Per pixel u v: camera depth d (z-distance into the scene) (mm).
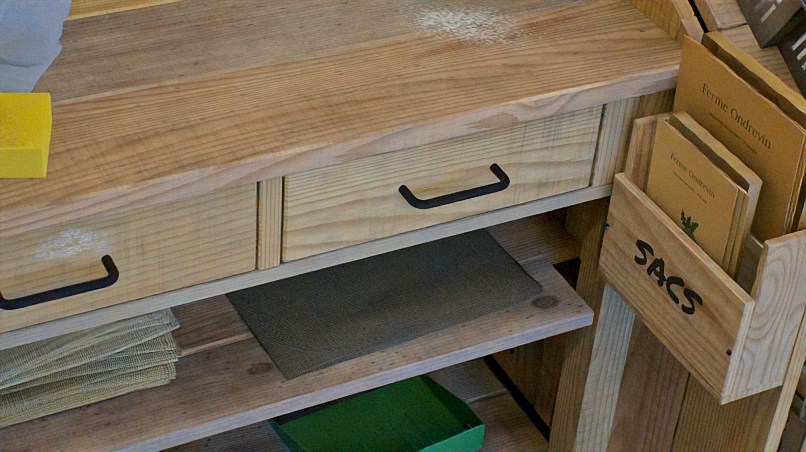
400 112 1547
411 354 1797
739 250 1598
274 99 1550
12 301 1409
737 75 1555
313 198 1554
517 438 2209
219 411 1698
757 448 1738
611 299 1871
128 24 1648
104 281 1443
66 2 1598
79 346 1640
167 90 1549
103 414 1682
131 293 1516
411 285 1884
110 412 1685
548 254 1971
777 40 1657
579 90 1612
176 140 1479
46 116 1436
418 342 1814
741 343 1584
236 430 2182
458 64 1630
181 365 1754
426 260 1926
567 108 1619
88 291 1439
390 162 1575
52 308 1481
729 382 1615
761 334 1591
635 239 1709
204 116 1516
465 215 1670
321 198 1559
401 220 1630
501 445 2195
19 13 1577
